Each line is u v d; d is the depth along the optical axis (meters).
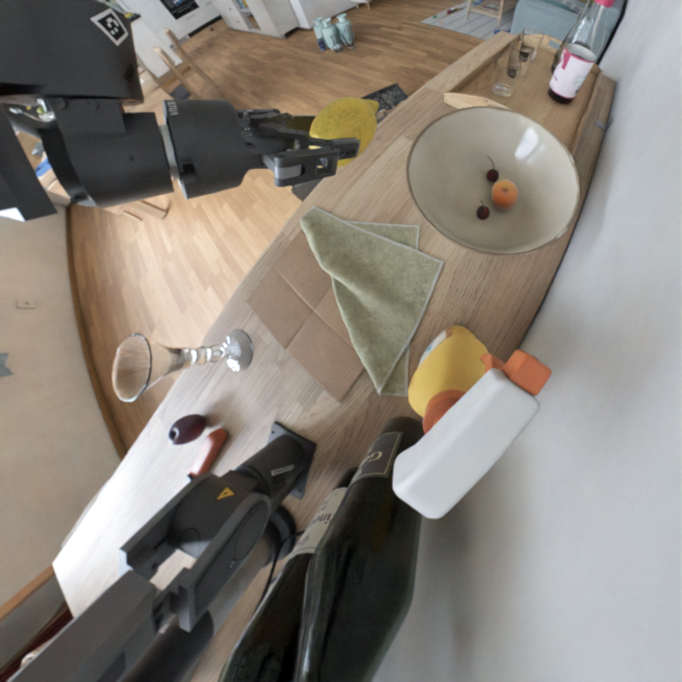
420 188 0.311
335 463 0.212
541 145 0.348
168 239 1.103
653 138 0.229
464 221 0.361
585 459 0.087
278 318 0.289
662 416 0.069
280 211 1.237
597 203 0.332
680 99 0.190
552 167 0.341
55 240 0.877
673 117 0.195
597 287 0.207
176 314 0.910
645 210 0.188
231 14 2.218
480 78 0.520
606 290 0.188
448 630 0.051
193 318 0.918
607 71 0.907
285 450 0.190
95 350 0.714
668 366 0.083
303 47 2.098
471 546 0.091
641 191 0.212
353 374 0.267
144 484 0.145
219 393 0.230
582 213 0.380
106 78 0.053
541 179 0.359
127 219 1.139
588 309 0.199
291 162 0.141
